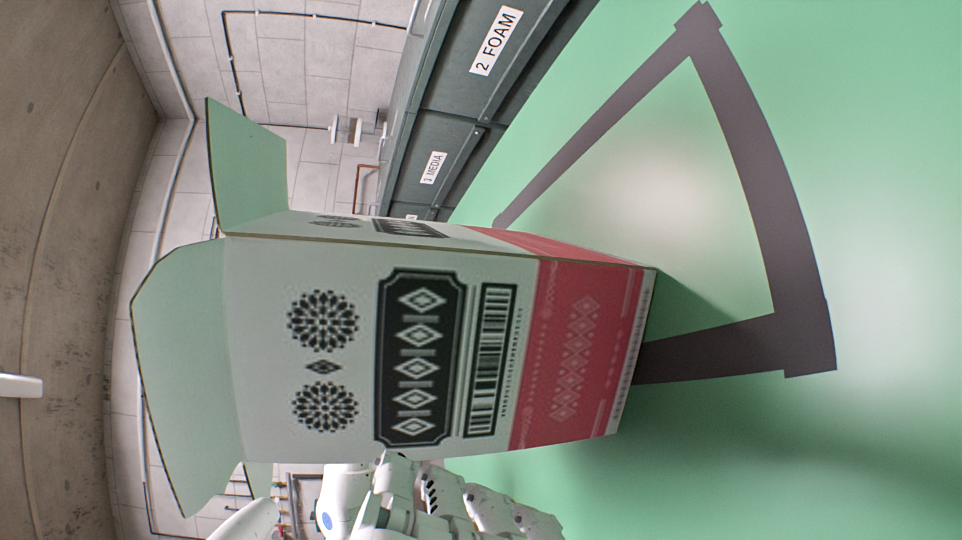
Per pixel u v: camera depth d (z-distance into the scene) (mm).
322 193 1781
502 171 665
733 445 226
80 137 809
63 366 796
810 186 185
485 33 685
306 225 254
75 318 902
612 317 305
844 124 158
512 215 612
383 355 239
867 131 145
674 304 295
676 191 296
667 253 305
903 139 124
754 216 226
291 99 1613
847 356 159
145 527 988
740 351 232
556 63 494
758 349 218
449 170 1210
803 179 190
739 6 216
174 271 138
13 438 431
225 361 194
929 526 86
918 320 120
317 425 231
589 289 289
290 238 203
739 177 237
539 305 275
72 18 514
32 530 373
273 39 1226
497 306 262
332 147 1860
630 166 351
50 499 534
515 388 285
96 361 1044
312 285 212
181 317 146
